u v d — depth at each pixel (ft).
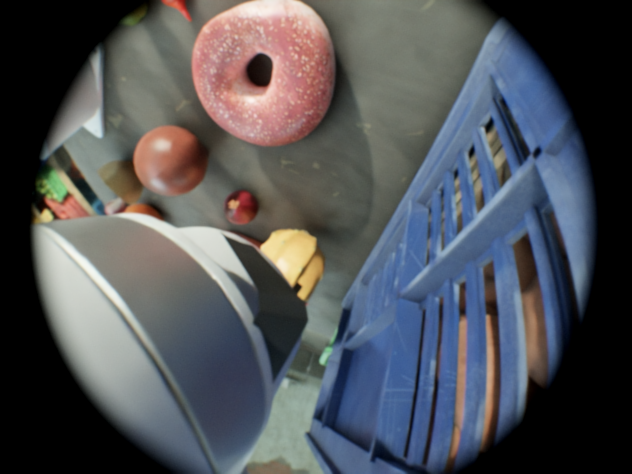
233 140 0.680
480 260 0.269
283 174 0.721
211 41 0.406
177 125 0.699
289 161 0.676
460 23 0.334
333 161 0.629
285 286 0.223
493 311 0.396
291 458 12.301
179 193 0.675
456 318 0.286
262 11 0.365
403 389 0.326
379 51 0.410
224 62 0.432
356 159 0.603
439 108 0.450
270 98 0.471
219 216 1.026
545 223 0.186
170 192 0.653
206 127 0.672
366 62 0.431
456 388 0.258
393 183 0.622
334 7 0.376
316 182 0.704
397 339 0.367
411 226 0.502
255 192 0.827
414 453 0.241
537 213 0.194
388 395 0.320
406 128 0.504
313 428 0.805
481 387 0.197
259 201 0.858
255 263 0.251
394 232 0.651
